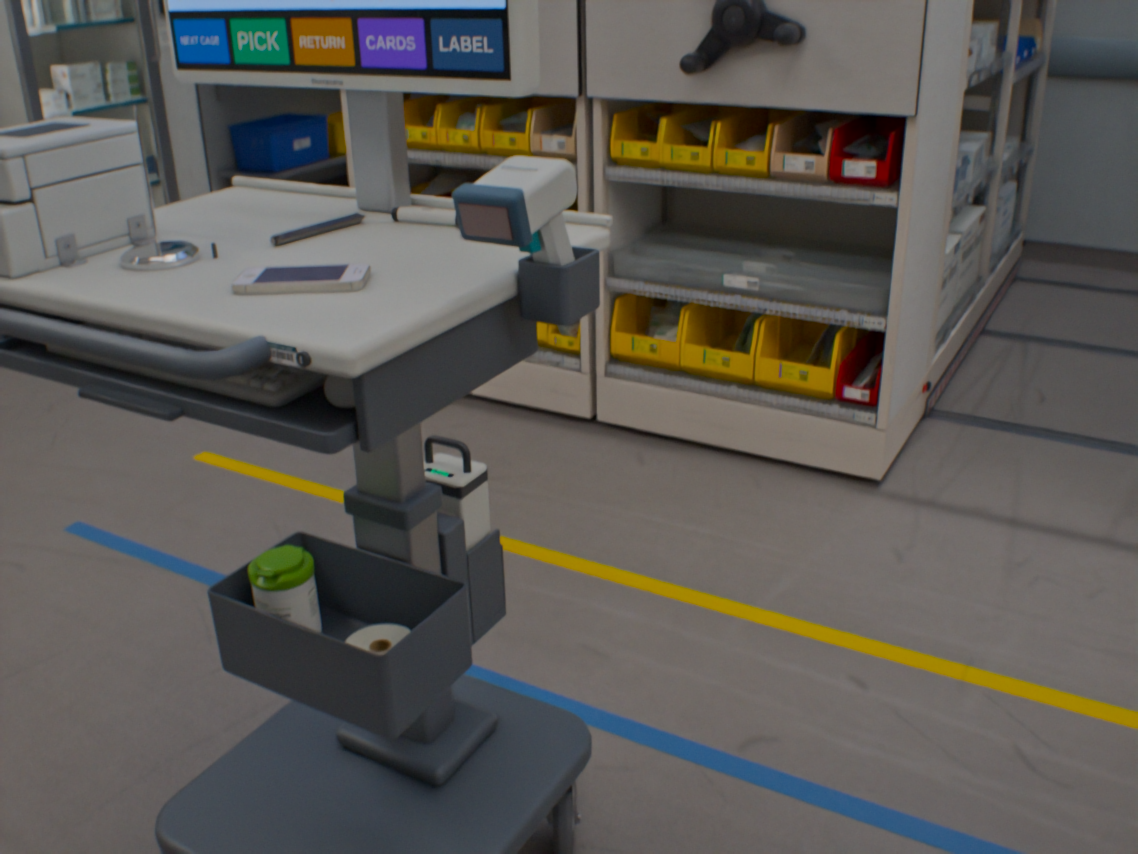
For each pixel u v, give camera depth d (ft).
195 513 8.939
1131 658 6.819
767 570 7.928
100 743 6.326
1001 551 8.073
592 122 9.274
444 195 11.059
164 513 8.950
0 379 11.916
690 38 8.297
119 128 3.813
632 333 10.228
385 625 4.661
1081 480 9.082
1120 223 14.341
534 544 8.357
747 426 9.451
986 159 11.537
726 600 7.580
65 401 11.267
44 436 10.451
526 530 8.559
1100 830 5.498
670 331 10.042
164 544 8.478
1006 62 10.836
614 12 8.532
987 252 12.127
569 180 3.265
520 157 3.302
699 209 10.518
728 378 9.514
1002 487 9.008
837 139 8.254
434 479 5.056
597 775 6.015
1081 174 14.367
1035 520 8.484
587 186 9.404
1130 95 13.706
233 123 17.825
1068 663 6.799
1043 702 6.457
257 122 18.087
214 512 8.948
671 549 8.238
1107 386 10.954
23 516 8.950
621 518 8.699
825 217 9.904
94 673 6.956
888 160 8.028
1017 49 12.010
